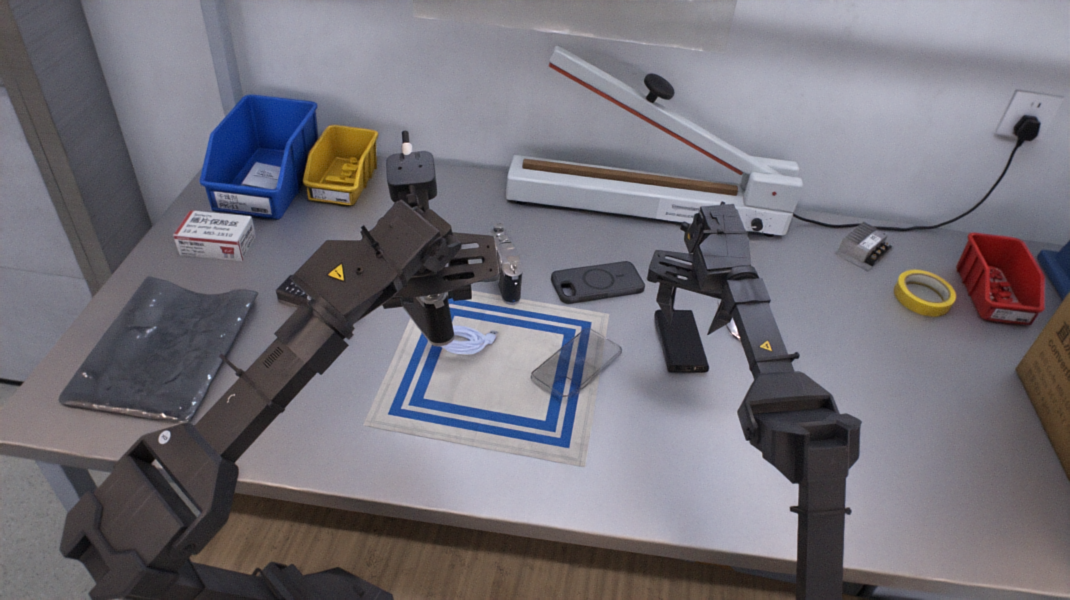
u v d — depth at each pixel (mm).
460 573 1014
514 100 1483
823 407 830
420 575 1008
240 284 1247
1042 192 1473
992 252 1397
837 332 1263
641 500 994
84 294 1759
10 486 1823
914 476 1052
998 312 1296
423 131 1553
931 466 1067
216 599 677
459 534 1057
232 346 1144
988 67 1326
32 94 1384
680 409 1115
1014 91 1349
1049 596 932
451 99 1498
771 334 864
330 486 976
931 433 1113
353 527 1053
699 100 1437
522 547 1049
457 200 1467
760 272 1368
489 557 1035
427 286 751
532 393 1117
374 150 1492
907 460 1073
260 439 1022
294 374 605
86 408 1038
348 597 894
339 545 1031
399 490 979
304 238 1348
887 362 1218
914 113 1401
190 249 1279
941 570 945
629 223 1451
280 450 1011
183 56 1503
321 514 1064
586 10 1350
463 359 1157
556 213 1458
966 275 1369
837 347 1236
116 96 1583
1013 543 981
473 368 1145
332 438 1032
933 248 1463
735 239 935
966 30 1290
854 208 1551
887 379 1190
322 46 1455
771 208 1404
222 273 1264
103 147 1583
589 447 1052
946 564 952
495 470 1013
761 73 1387
